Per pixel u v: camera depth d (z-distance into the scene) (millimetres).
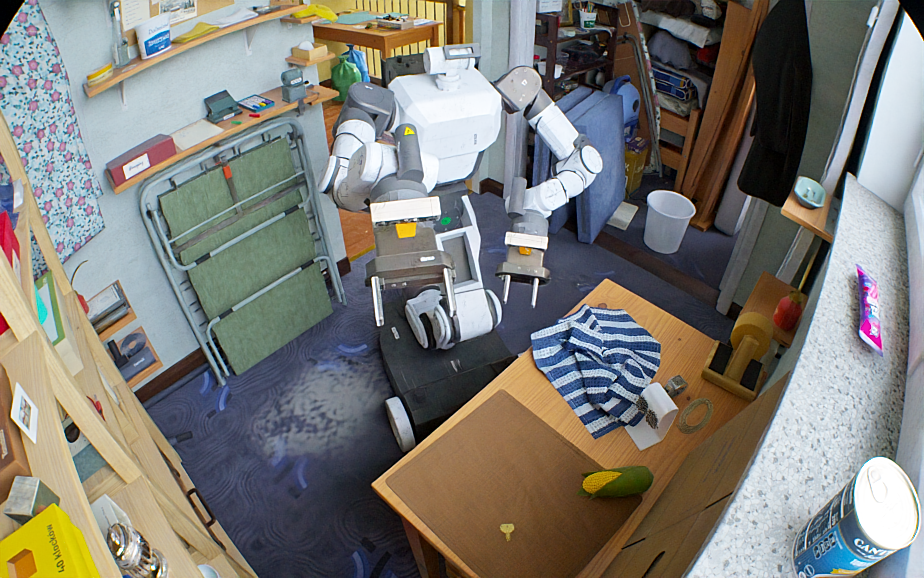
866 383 496
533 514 910
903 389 479
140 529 678
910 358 469
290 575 1474
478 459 1000
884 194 867
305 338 2258
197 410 1949
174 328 1941
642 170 3085
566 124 1321
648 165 3133
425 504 927
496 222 2910
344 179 920
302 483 1737
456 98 1175
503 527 886
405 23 3497
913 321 511
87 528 320
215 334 1951
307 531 1600
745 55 2197
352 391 2045
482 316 1530
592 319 1257
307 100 1669
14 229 694
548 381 1147
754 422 711
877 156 837
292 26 1680
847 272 660
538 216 1154
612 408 1051
